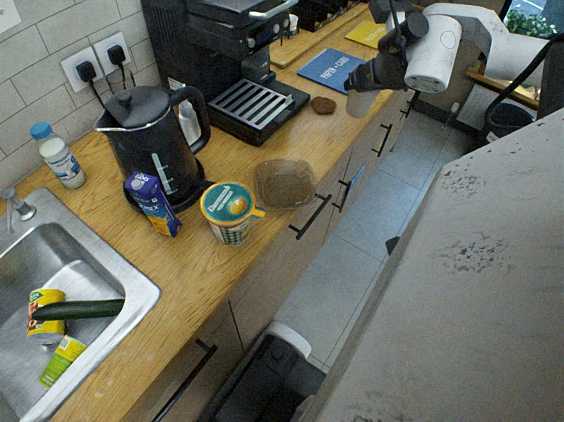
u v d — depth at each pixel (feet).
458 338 0.200
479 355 0.182
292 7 3.604
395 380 0.206
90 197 2.207
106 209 2.150
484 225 0.260
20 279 2.092
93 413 1.425
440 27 1.352
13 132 2.064
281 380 3.606
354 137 2.657
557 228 0.208
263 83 2.823
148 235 2.040
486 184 0.297
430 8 1.386
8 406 1.745
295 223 2.711
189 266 1.921
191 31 2.038
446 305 0.227
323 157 2.506
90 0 2.048
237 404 3.433
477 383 0.169
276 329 3.976
